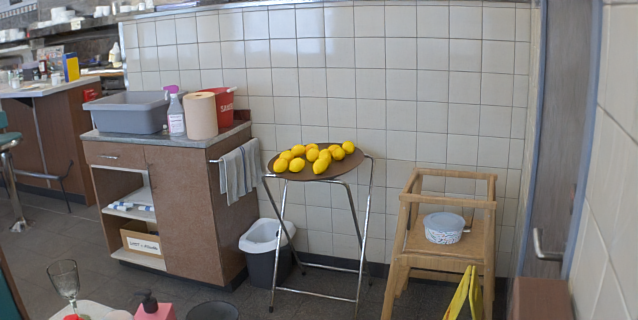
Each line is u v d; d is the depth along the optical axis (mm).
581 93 823
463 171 2104
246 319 2300
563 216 943
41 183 3905
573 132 897
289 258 2668
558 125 1117
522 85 2037
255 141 2504
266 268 2490
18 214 3302
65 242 3109
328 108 2411
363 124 2375
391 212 2481
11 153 3965
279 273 2551
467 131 2201
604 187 572
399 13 2128
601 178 593
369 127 2369
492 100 2110
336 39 2275
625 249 449
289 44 2367
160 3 5392
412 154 2337
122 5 5925
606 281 507
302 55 2364
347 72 2313
